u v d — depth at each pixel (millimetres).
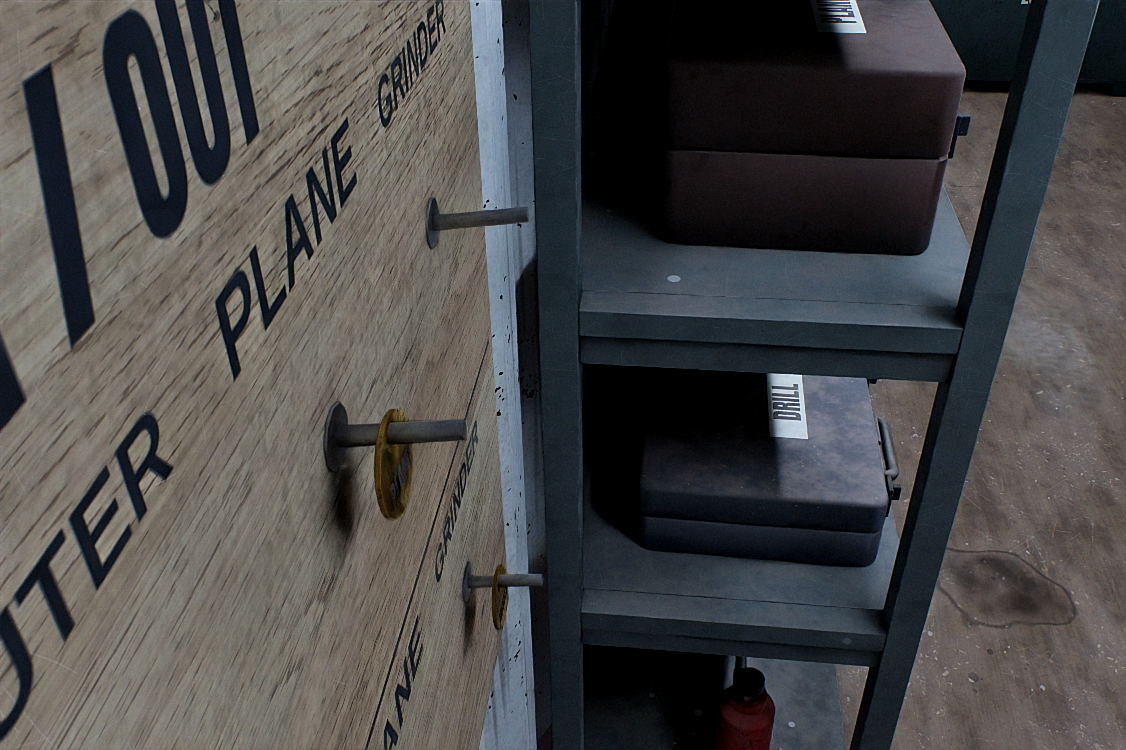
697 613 1287
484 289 688
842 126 1038
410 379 501
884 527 1402
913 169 1055
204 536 282
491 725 1200
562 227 982
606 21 2137
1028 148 888
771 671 1800
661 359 1067
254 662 322
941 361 1030
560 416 1115
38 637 208
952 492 1115
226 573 298
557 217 977
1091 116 4100
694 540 1352
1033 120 873
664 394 1468
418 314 510
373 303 431
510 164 1099
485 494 735
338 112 374
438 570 589
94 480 226
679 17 1144
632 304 1043
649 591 1317
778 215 1103
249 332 305
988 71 4240
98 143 220
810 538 1324
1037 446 2488
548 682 1644
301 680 367
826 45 1062
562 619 1303
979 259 960
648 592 1316
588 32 1631
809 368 1053
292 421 344
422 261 512
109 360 229
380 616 469
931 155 1044
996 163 924
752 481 1318
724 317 1021
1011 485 2378
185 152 259
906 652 1267
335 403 388
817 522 1306
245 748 319
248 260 302
